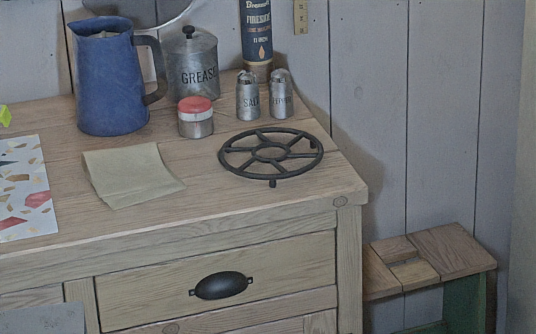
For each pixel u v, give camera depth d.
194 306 1.705
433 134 2.358
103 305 1.652
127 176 1.728
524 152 2.276
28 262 1.558
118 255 1.625
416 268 2.278
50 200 1.681
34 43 1.999
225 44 2.119
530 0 2.148
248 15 1.991
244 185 1.705
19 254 1.549
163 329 1.704
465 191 2.448
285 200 1.658
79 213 1.643
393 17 2.210
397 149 2.344
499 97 2.373
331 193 1.675
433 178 2.406
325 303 1.783
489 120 2.390
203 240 1.661
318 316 1.789
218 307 1.720
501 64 2.340
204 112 1.844
